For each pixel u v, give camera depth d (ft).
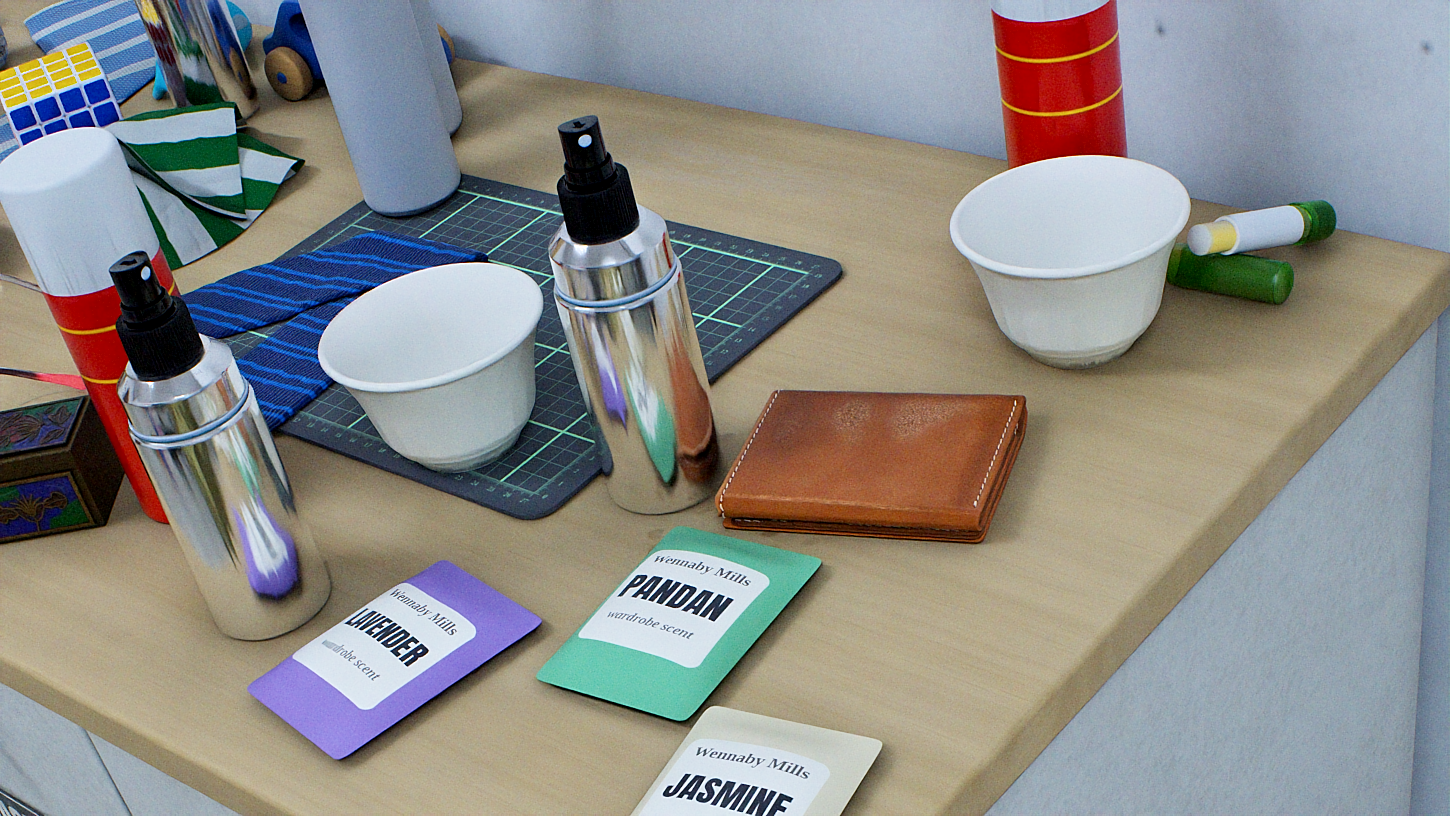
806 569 2.592
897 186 3.300
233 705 2.659
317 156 3.821
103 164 2.628
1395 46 2.765
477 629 2.600
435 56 3.643
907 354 2.938
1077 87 2.806
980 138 3.369
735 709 2.460
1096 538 2.558
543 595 2.695
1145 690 2.635
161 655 2.770
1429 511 3.267
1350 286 2.852
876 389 2.889
